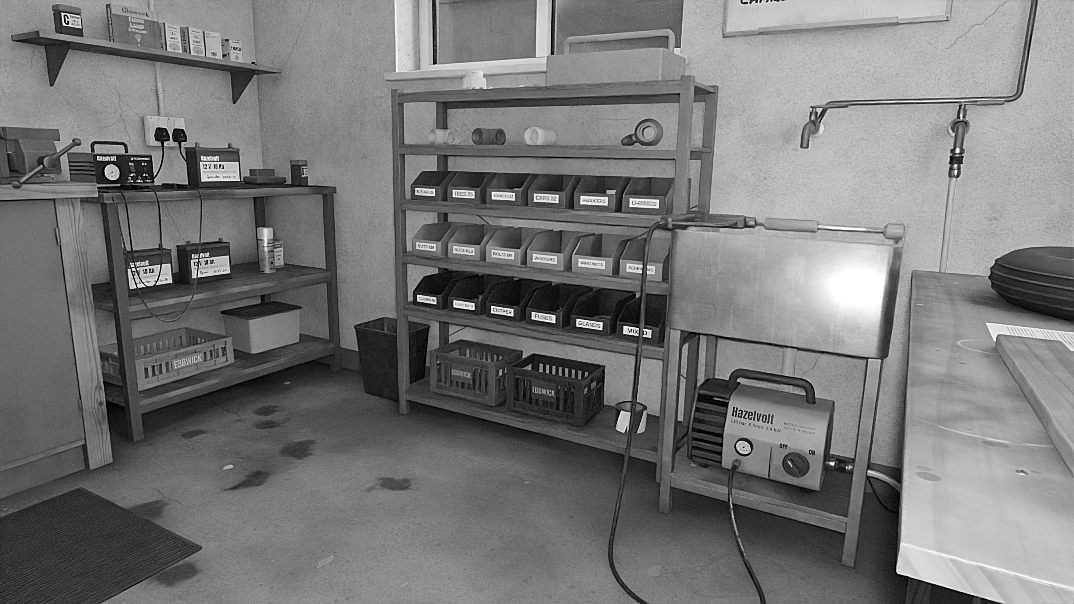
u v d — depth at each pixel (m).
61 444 1.977
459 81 2.519
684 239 1.700
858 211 1.906
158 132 2.653
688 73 2.082
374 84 2.731
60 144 2.411
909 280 1.870
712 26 2.022
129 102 2.602
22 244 1.829
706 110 2.040
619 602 1.493
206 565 1.597
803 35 1.900
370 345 2.693
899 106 1.811
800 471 1.700
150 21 2.504
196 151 2.460
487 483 2.031
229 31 2.935
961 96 1.737
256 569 1.586
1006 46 1.672
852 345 1.540
